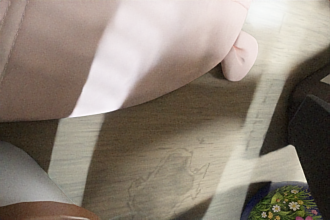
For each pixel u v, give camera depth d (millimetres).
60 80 160
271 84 288
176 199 268
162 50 184
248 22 245
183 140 248
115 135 211
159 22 175
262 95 286
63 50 153
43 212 112
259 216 311
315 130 75
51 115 169
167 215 269
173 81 202
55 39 149
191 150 257
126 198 236
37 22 141
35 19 140
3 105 152
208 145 267
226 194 308
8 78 146
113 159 217
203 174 277
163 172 248
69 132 191
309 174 77
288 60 291
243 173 312
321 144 73
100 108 184
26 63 147
